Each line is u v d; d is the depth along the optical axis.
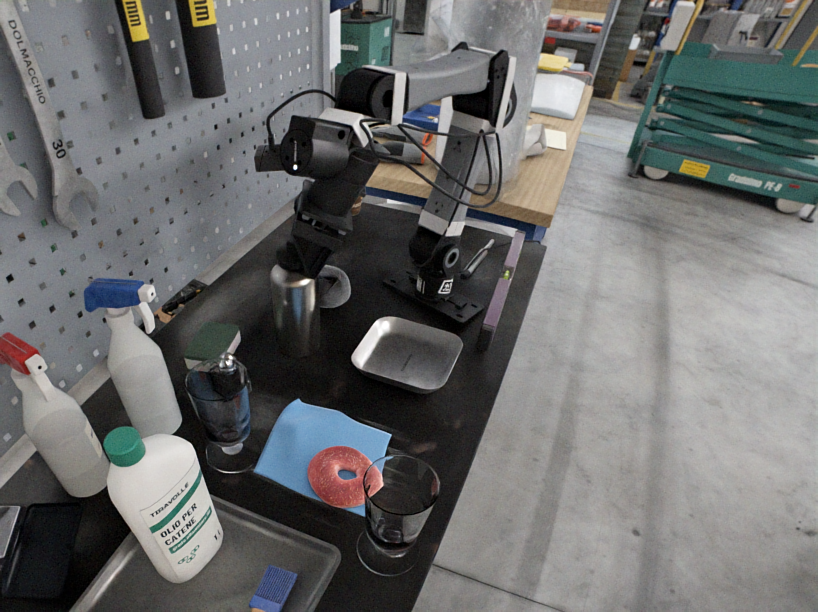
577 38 3.215
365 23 4.125
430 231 0.866
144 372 0.654
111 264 0.725
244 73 0.809
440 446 0.746
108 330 0.772
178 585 0.606
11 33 0.433
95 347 0.759
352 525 0.663
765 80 2.905
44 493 0.690
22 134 0.511
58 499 0.684
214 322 0.882
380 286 1.006
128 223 0.723
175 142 0.738
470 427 0.769
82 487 0.669
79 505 0.663
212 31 0.611
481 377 0.839
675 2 6.096
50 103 0.496
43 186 0.565
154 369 0.663
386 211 1.222
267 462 0.727
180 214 0.821
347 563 0.628
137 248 0.762
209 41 0.616
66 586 0.601
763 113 3.079
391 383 0.795
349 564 0.627
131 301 0.575
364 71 0.567
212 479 0.709
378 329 0.876
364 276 1.029
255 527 0.657
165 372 0.692
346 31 4.178
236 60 0.777
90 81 0.559
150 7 0.587
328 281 0.927
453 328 0.921
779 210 3.370
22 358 0.491
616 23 4.761
